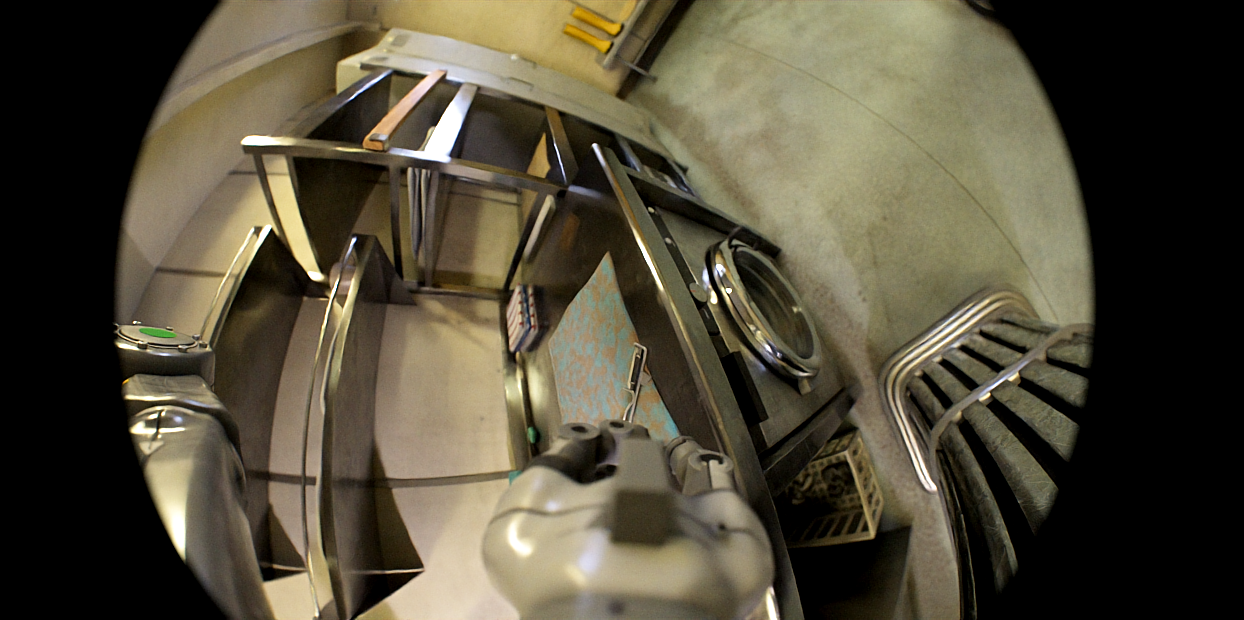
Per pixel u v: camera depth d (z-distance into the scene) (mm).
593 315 467
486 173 549
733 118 1196
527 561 60
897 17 383
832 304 820
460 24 1253
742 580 53
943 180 446
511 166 1279
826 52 708
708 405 259
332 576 172
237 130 457
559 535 65
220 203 443
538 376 696
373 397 554
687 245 617
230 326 253
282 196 646
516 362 837
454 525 505
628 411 366
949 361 314
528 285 828
